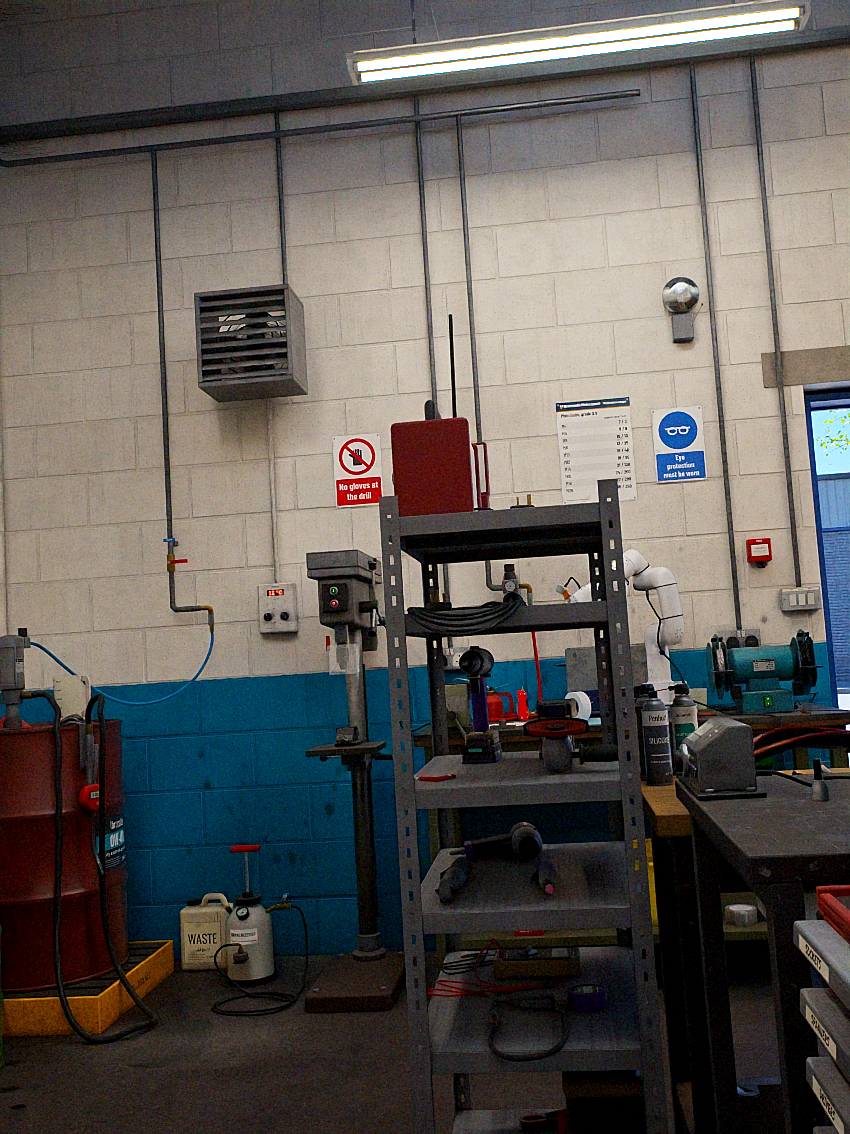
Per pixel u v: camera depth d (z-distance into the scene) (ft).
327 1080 9.940
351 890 14.235
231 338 14.369
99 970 12.431
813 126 14.371
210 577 14.786
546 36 12.040
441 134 14.930
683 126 14.566
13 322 15.407
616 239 14.543
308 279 14.973
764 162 14.407
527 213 14.707
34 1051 11.238
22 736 12.247
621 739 6.310
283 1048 10.842
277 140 15.079
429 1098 6.267
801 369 14.116
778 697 12.012
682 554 14.113
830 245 14.233
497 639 14.289
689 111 14.572
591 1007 6.809
